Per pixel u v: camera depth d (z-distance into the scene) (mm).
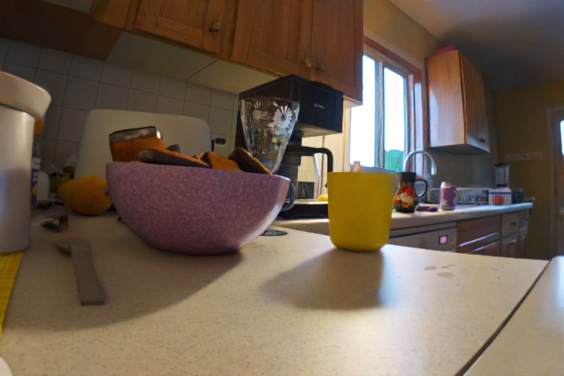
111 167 250
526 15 2218
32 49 831
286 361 101
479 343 109
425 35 2679
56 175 599
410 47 2450
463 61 2372
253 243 356
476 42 2804
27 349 75
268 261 270
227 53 984
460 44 2889
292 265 260
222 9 959
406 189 1133
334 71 1298
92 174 518
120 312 124
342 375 92
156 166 231
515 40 2647
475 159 3271
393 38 2282
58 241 213
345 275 232
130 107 1053
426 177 2405
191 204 231
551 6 2025
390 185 339
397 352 108
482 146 2500
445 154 2711
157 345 101
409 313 150
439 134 2405
